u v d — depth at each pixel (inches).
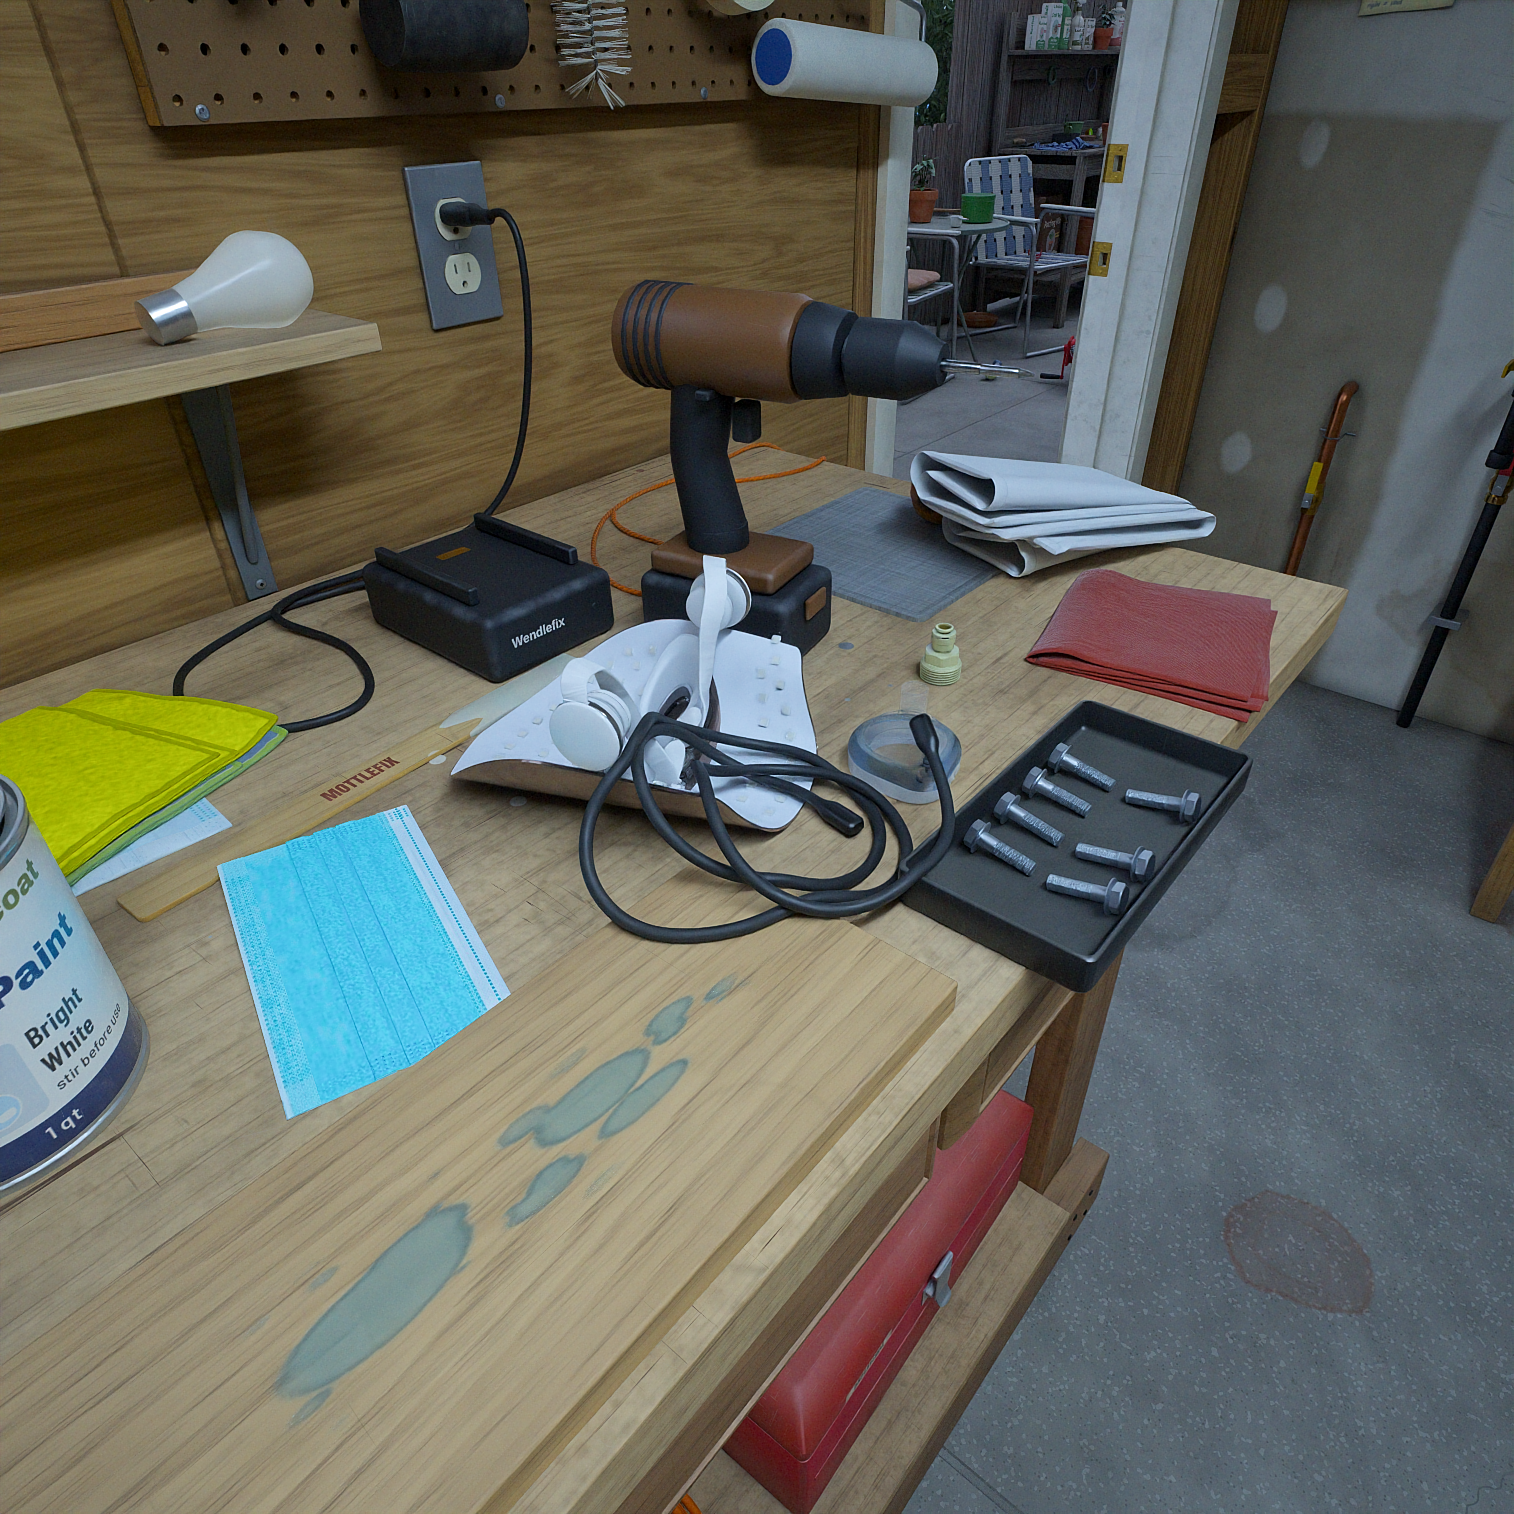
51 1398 11.46
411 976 17.54
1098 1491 41.41
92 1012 14.86
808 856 20.23
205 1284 12.51
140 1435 11.13
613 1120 14.35
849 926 17.55
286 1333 12.01
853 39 37.00
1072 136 222.95
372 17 25.70
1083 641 26.63
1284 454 87.41
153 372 22.46
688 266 39.29
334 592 30.61
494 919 18.87
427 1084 14.95
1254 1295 47.88
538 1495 11.20
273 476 29.98
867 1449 35.86
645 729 19.04
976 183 200.95
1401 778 82.06
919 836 20.70
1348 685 92.47
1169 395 90.02
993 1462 42.33
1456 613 82.12
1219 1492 41.31
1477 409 77.22
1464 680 86.06
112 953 18.30
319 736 24.23
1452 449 79.38
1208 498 93.23
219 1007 17.19
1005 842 20.31
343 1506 10.54
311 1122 15.26
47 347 24.09
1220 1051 59.72
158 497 27.79
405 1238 12.94
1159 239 73.50
